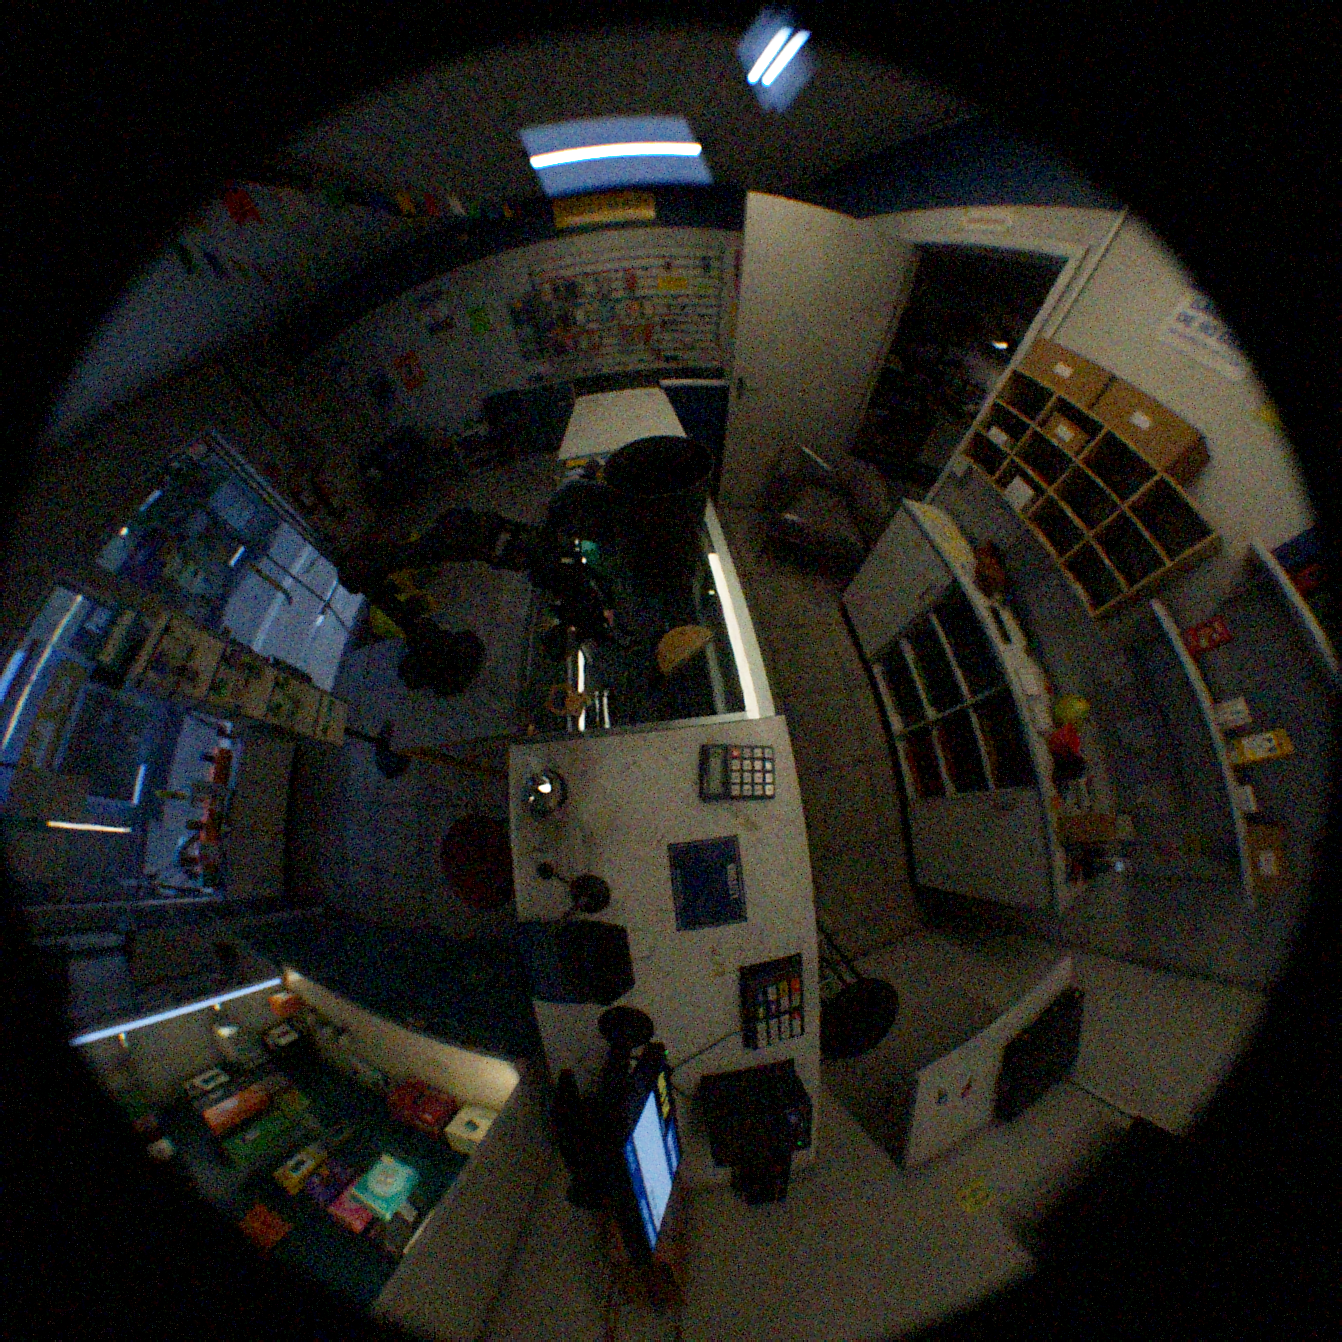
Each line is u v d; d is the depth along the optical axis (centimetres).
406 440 204.1
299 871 119.7
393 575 175.8
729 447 165.1
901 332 133.2
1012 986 39.6
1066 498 35.7
